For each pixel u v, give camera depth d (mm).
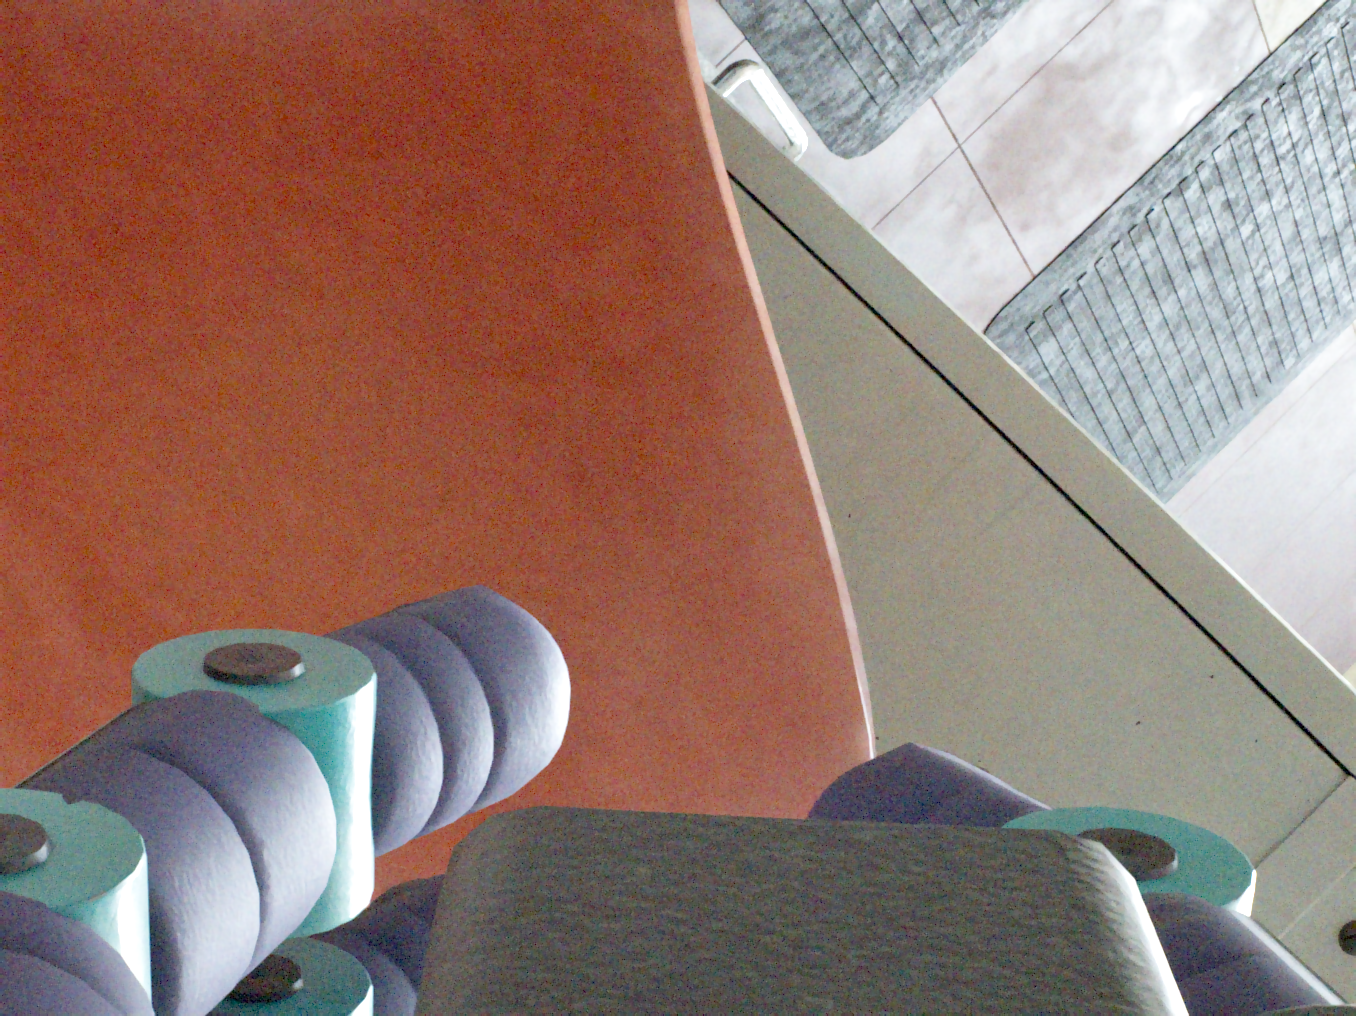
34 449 579
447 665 143
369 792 136
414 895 155
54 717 523
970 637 886
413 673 142
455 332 702
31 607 540
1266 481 2885
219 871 118
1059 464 896
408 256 713
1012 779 862
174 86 707
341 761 133
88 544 571
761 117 1805
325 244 702
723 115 1001
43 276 627
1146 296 2362
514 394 696
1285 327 2614
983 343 925
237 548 606
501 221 735
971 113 1972
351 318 687
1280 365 2672
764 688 670
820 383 943
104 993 101
